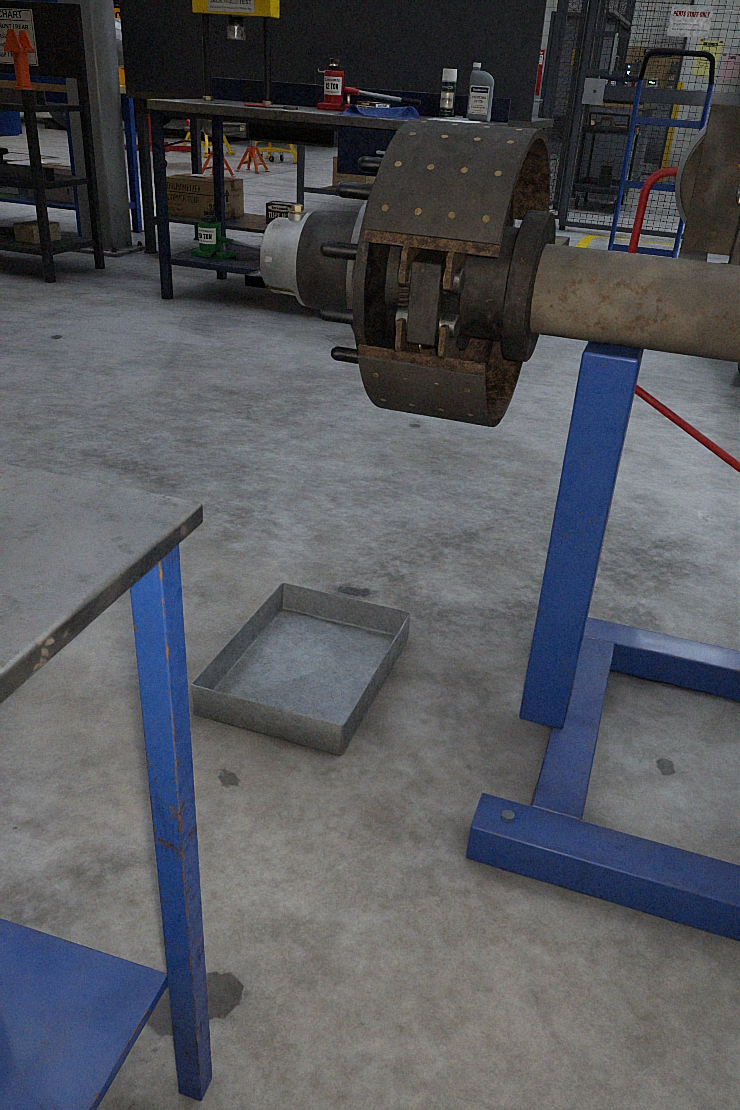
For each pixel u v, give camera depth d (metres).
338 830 1.380
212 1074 1.035
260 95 4.384
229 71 4.711
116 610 1.891
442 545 2.246
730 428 3.181
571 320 1.205
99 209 4.790
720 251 1.437
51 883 1.259
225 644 1.804
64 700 1.617
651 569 2.200
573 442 1.280
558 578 1.388
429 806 1.437
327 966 1.169
